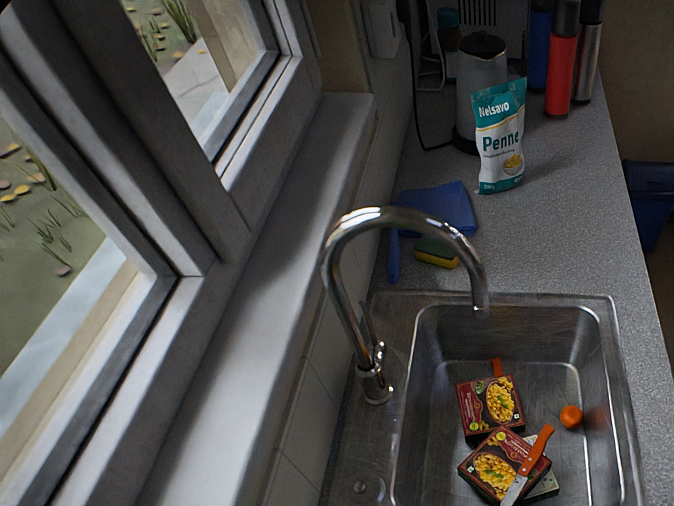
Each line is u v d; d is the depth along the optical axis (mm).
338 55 841
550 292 929
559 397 998
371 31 871
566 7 1093
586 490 884
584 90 1328
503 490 797
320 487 679
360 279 857
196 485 447
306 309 595
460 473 828
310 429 641
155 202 454
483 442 846
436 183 1115
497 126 965
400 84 1166
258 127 616
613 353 847
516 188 1120
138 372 455
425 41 1528
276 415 519
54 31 350
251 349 539
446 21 1266
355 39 837
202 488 445
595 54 1260
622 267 981
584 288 940
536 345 1002
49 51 347
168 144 443
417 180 1118
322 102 860
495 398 934
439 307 903
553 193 1116
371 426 740
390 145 1069
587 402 951
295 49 729
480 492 824
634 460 729
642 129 2138
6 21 318
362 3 837
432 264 957
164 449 466
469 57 1028
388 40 883
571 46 1161
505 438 853
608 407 799
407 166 1149
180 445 469
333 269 529
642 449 744
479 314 594
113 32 381
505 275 950
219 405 496
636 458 730
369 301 892
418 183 1112
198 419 486
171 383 477
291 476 583
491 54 1039
